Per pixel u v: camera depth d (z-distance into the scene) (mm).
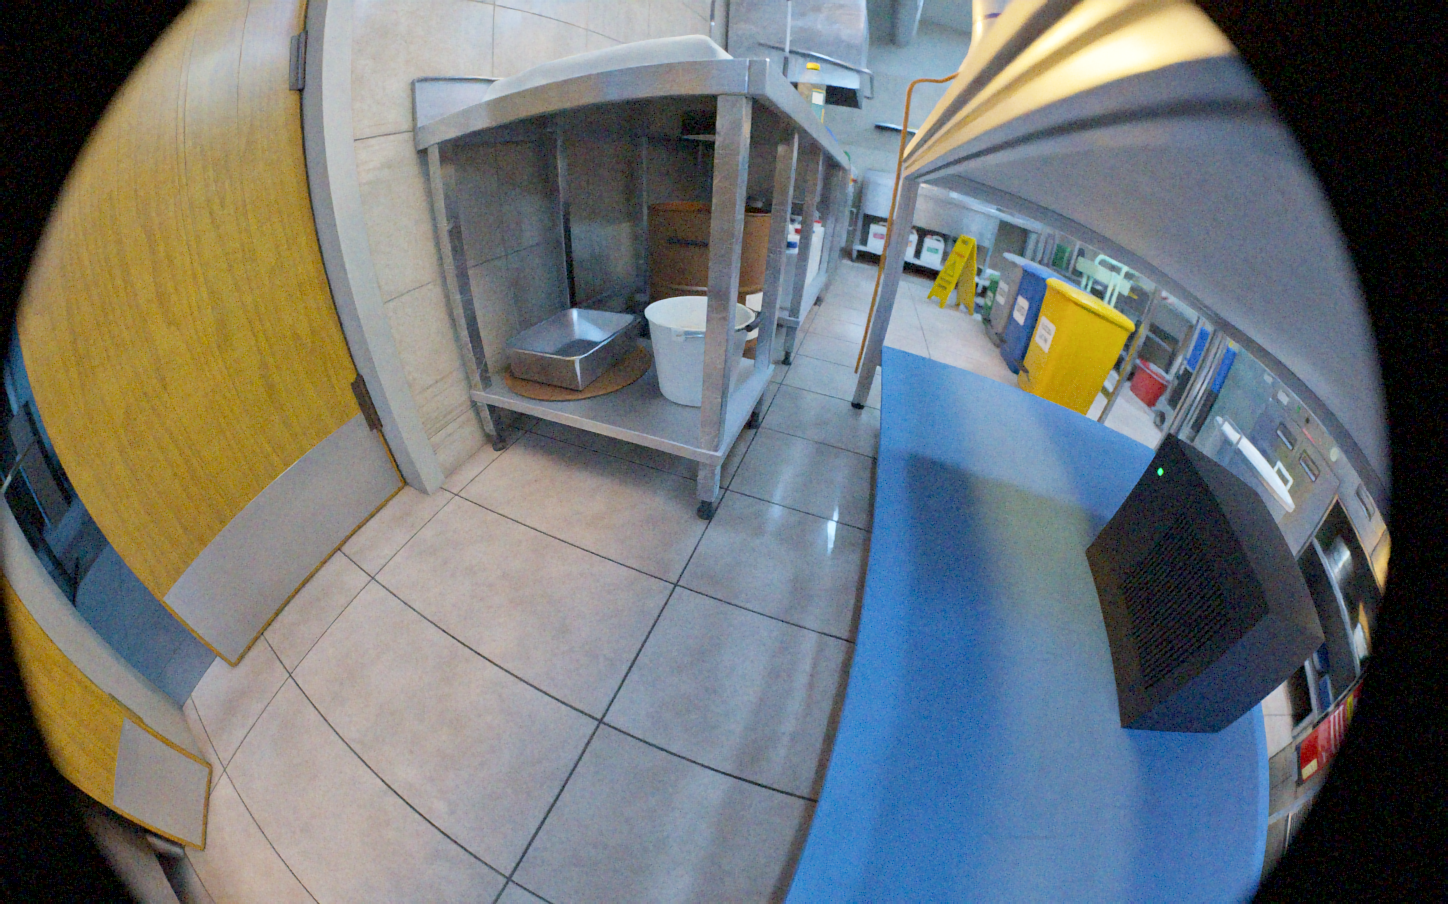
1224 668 188
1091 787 278
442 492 987
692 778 542
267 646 581
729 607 784
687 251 1035
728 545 901
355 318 642
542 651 692
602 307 1494
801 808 502
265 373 530
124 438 239
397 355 759
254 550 573
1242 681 172
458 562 826
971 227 2823
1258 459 514
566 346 1175
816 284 1900
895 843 292
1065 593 517
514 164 841
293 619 648
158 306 249
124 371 213
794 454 1153
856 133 3123
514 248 982
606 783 528
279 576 642
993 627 484
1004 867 240
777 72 387
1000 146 213
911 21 1678
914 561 578
